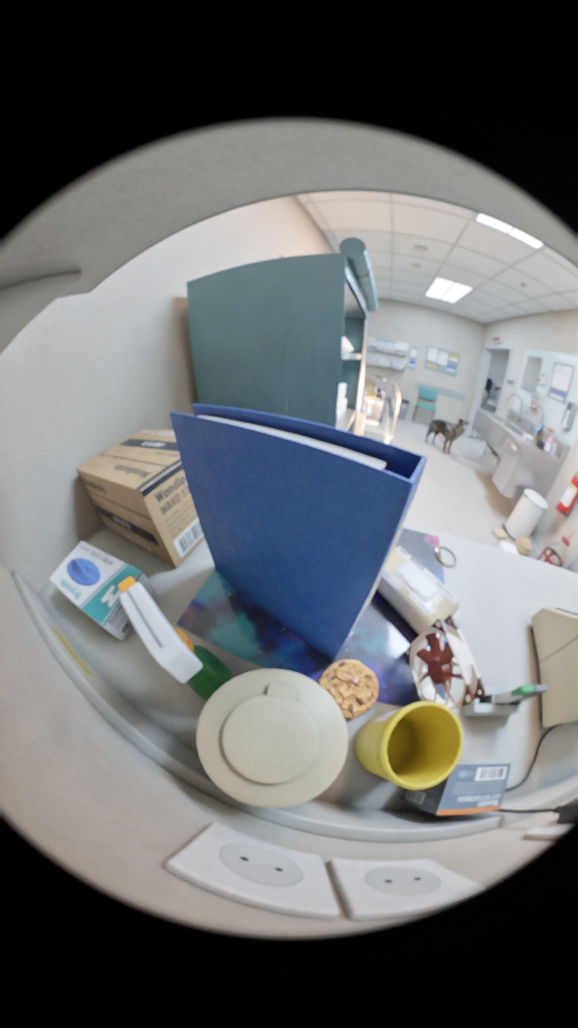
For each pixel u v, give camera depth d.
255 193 0.052
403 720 0.245
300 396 0.637
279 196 0.058
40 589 0.378
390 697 0.276
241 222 0.466
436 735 0.179
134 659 0.308
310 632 0.314
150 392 0.597
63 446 0.388
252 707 0.139
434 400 4.150
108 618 0.297
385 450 0.160
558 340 0.890
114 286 0.293
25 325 0.066
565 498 1.160
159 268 0.368
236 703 0.145
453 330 3.057
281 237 0.742
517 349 1.793
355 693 0.276
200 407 0.262
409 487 0.117
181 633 0.184
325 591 0.229
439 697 0.252
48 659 0.172
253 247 0.634
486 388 5.280
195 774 0.139
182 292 0.503
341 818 0.117
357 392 1.305
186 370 0.700
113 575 0.357
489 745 0.179
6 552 0.277
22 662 0.106
